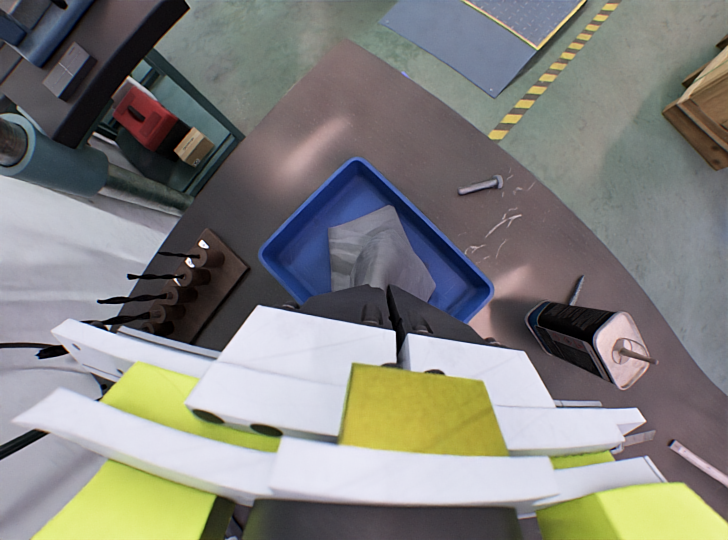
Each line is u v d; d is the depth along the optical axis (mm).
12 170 262
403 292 117
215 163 1025
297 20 1167
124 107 846
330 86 286
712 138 947
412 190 280
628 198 1067
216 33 1195
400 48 1135
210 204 293
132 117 844
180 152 937
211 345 291
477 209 276
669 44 1047
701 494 252
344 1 1154
